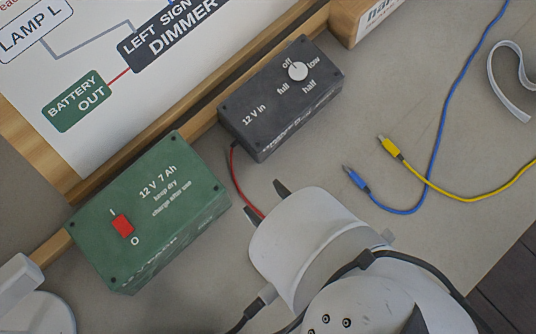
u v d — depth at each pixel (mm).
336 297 392
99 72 829
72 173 863
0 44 742
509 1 999
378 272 439
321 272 448
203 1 881
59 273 850
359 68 959
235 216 876
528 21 985
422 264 445
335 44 974
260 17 949
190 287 842
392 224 870
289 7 974
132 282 779
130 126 888
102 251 763
